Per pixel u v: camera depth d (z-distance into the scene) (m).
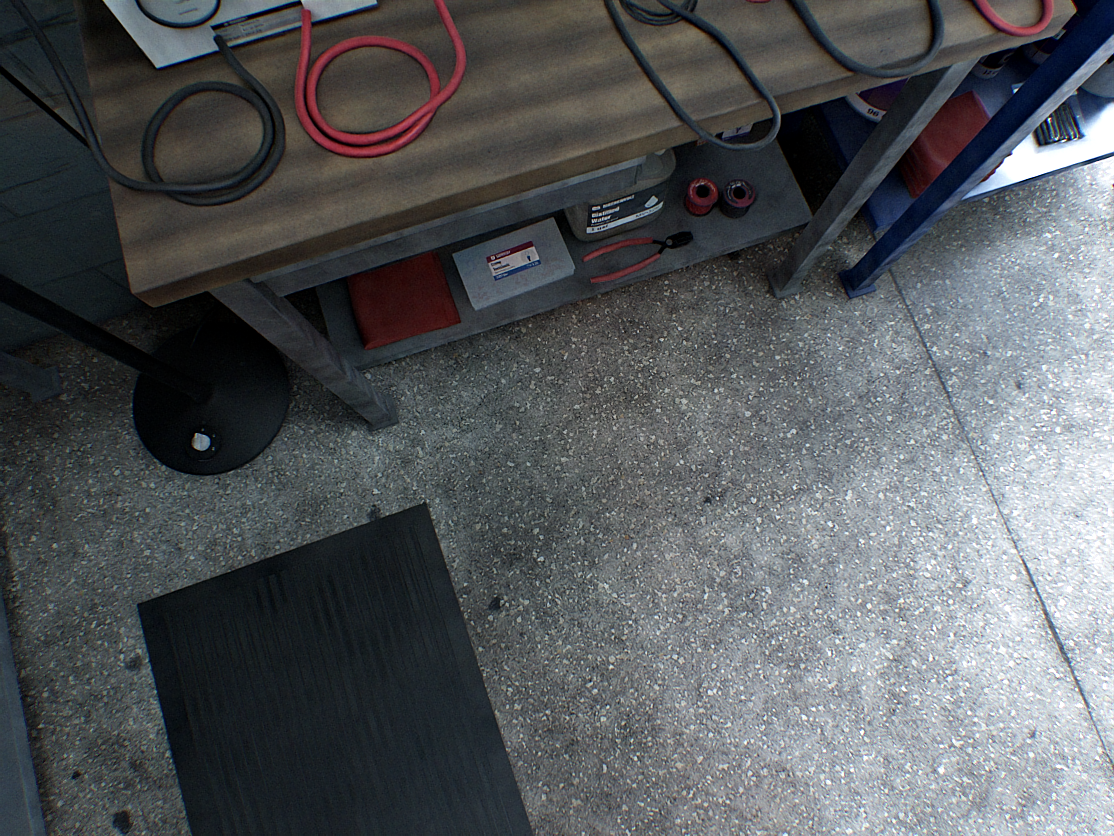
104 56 0.738
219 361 1.515
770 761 1.377
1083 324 1.576
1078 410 1.533
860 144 1.447
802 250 1.412
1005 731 1.390
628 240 1.384
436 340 1.352
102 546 1.460
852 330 1.570
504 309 1.365
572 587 1.448
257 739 1.378
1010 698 1.403
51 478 1.490
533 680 1.409
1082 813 1.356
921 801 1.362
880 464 1.505
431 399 1.532
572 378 1.543
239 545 1.463
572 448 1.510
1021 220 1.631
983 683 1.410
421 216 0.725
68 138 1.059
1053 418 1.529
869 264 1.479
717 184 1.425
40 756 1.371
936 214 1.244
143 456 1.502
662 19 0.746
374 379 1.541
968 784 1.368
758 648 1.424
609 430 1.519
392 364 1.548
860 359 1.556
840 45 0.744
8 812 1.167
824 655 1.421
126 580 1.446
